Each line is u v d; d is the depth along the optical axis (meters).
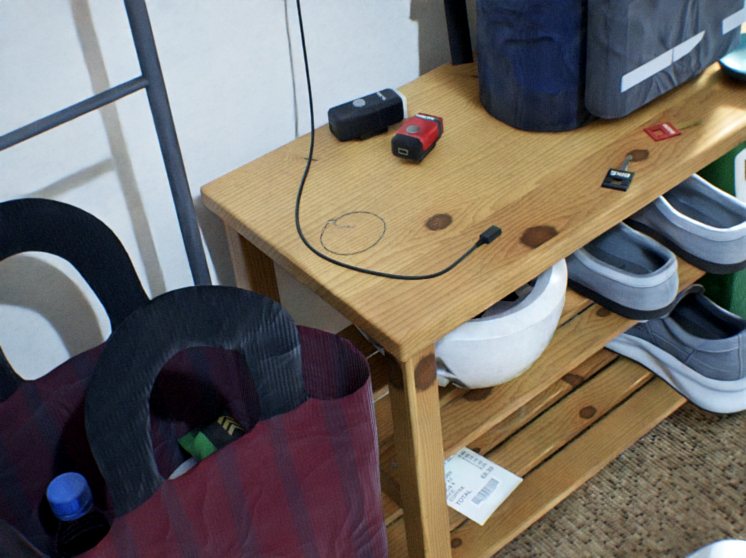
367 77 1.136
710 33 1.005
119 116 0.965
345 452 0.799
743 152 1.328
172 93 0.990
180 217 0.878
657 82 0.985
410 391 0.874
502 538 1.164
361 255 0.910
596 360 1.361
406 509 0.991
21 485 0.851
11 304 0.979
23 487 0.853
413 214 0.948
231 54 1.013
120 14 0.922
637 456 1.333
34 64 0.892
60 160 0.947
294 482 0.787
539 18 0.951
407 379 0.866
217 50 1.001
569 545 1.241
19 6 0.863
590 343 1.109
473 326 0.959
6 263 0.957
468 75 1.133
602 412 1.299
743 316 1.465
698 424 1.363
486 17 1.002
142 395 0.679
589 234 0.919
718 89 1.059
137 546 0.712
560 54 0.968
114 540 0.692
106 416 0.671
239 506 0.765
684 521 1.250
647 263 1.163
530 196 0.951
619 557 1.221
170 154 0.841
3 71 0.878
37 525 0.880
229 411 0.968
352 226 0.939
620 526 1.254
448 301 0.851
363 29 1.103
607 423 1.277
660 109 1.041
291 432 0.774
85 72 0.925
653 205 1.196
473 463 1.249
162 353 0.681
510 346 0.966
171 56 0.973
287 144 1.063
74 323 1.033
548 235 0.904
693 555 1.170
